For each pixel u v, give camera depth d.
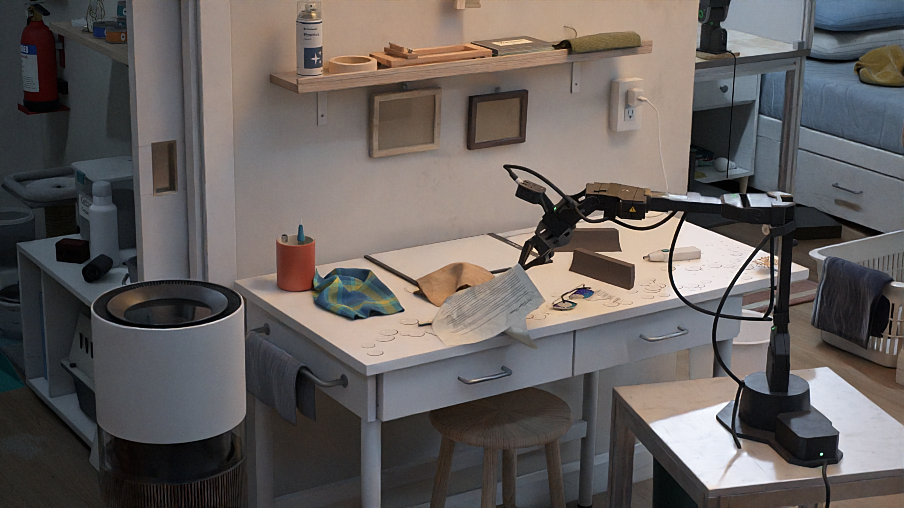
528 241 3.102
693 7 3.916
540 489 4.051
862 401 3.279
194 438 2.575
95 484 4.161
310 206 3.485
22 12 5.304
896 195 6.150
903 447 3.072
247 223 3.413
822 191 6.471
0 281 5.260
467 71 3.459
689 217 5.680
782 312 3.081
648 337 3.326
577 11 3.731
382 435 3.756
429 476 3.772
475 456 3.831
